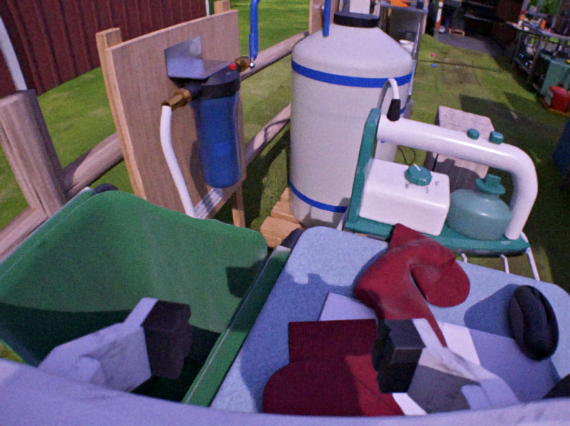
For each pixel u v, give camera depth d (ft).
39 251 1.621
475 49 19.781
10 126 1.615
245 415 0.165
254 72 4.549
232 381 0.885
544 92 12.202
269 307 1.089
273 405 0.791
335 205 4.559
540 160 7.884
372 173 1.388
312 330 1.010
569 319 0.992
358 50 3.395
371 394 0.835
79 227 1.882
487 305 1.076
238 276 2.021
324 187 4.435
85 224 1.926
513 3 19.905
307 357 0.938
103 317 2.173
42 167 1.903
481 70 15.089
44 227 1.686
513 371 0.859
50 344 1.731
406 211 1.317
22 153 1.744
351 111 3.686
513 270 4.882
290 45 5.617
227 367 1.147
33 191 1.922
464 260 1.334
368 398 0.826
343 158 4.085
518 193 1.179
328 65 3.444
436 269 1.196
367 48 3.410
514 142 8.618
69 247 1.832
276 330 1.021
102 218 2.036
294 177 4.789
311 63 3.559
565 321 0.987
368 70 3.374
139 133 2.203
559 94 10.716
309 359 0.923
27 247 1.560
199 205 3.239
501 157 1.117
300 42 3.810
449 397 0.243
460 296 1.102
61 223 1.748
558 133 9.563
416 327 0.304
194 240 1.984
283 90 10.629
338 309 1.076
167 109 2.038
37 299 1.623
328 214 4.688
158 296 2.572
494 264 5.003
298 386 0.857
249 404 0.833
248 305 1.364
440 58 16.092
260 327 1.028
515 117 10.237
